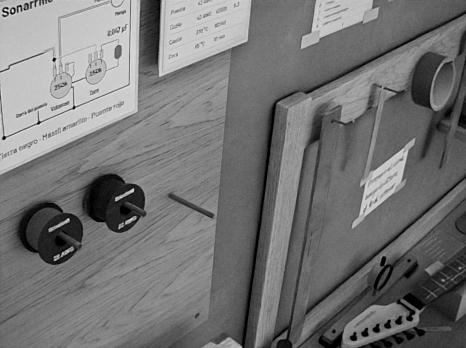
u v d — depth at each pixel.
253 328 1.190
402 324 1.331
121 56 0.663
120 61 0.665
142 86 0.736
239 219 1.037
